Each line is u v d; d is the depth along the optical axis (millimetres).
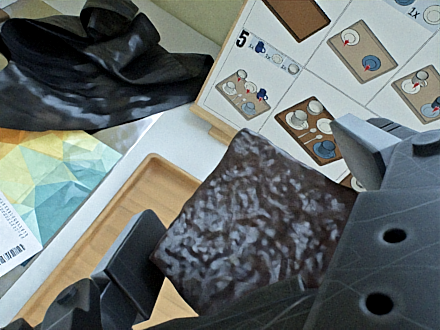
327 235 78
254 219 86
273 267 80
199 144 451
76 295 71
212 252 87
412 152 52
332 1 330
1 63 409
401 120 376
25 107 351
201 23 545
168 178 404
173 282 89
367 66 354
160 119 449
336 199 79
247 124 446
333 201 79
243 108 434
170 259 92
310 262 77
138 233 99
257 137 93
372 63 351
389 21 324
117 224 359
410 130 69
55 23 402
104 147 402
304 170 85
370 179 74
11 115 350
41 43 426
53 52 432
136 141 421
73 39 416
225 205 90
